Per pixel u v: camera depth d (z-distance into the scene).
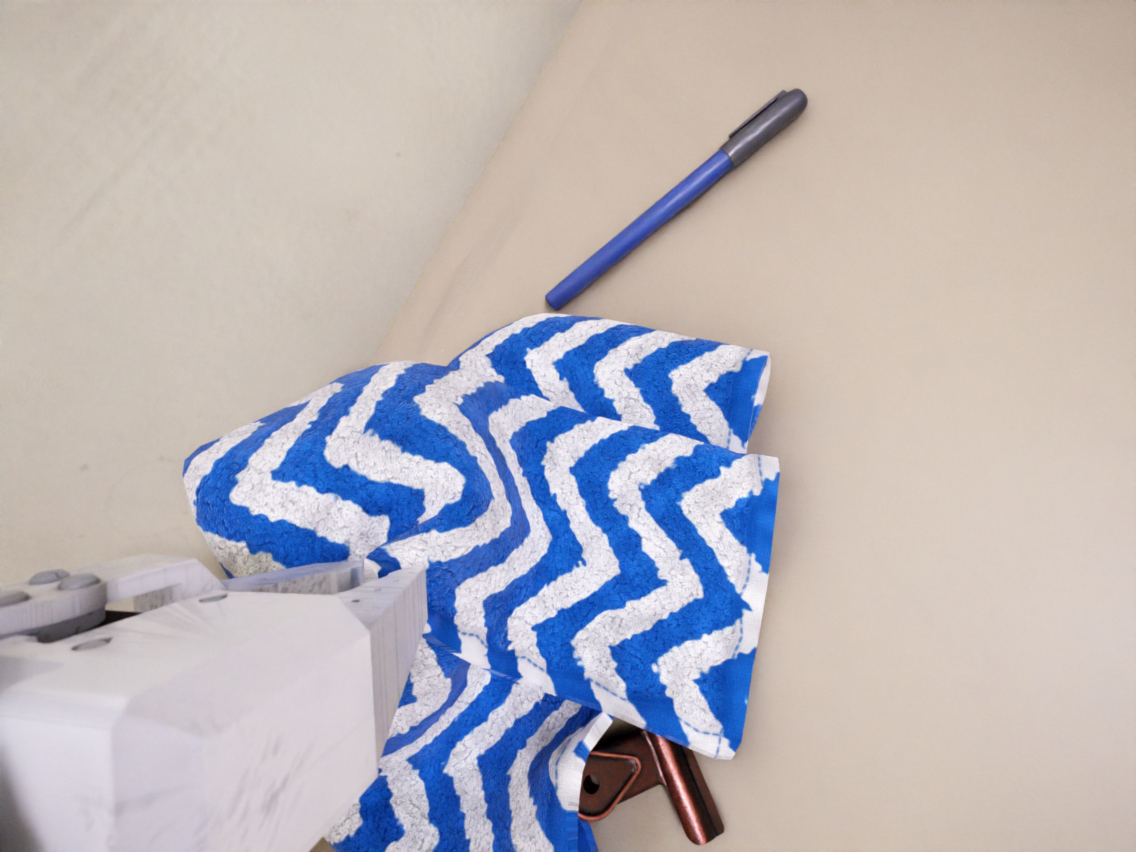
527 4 0.310
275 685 0.078
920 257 0.198
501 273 0.280
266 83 0.234
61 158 0.197
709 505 0.189
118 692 0.066
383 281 0.314
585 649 0.191
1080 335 0.172
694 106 0.258
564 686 0.184
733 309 0.222
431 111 0.294
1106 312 0.171
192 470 0.176
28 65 0.183
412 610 0.139
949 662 0.163
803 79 0.238
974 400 0.179
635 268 0.247
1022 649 0.157
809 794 0.169
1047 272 0.180
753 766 0.177
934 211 0.200
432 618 0.167
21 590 0.094
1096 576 0.155
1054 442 0.167
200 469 0.175
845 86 0.229
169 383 0.253
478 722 0.212
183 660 0.074
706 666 0.183
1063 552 0.159
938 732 0.160
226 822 0.069
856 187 0.215
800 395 0.202
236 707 0.072
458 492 0.167
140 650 0.079
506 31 0.307
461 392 0.191
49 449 0.230
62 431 0.231
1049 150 0.190
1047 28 0.201
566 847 0.156
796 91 0.226
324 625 0.092
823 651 0.177
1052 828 0.145
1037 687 0.154
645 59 0.279
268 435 0.182
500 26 0.303
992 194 0.194
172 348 0.248
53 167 0.197
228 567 0.172
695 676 0.182
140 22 0.198
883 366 0.193
